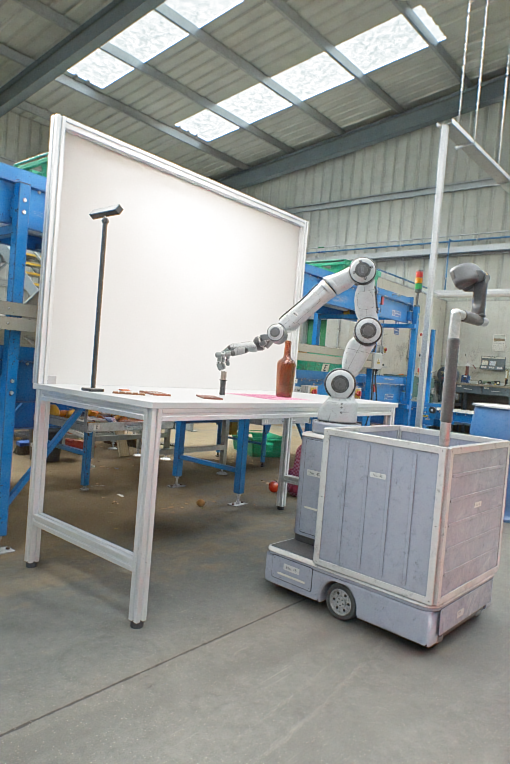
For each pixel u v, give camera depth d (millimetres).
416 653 1848
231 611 2050
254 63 9905
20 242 2387
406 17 8519
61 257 2349
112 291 2551
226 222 3067
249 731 1385
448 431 1786
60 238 2338
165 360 2819
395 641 1920
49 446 2614
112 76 10313
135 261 2633
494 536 2125
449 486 1780
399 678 1686
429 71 10177
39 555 2450
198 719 1415
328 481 2065
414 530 1833
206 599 2136
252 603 2133
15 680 1517
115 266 2552
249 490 4066
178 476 3979
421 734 1428
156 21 8860
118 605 2023
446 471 1778
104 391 2137
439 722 1484
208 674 1623
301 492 2337
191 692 1528
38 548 2318
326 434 2074
